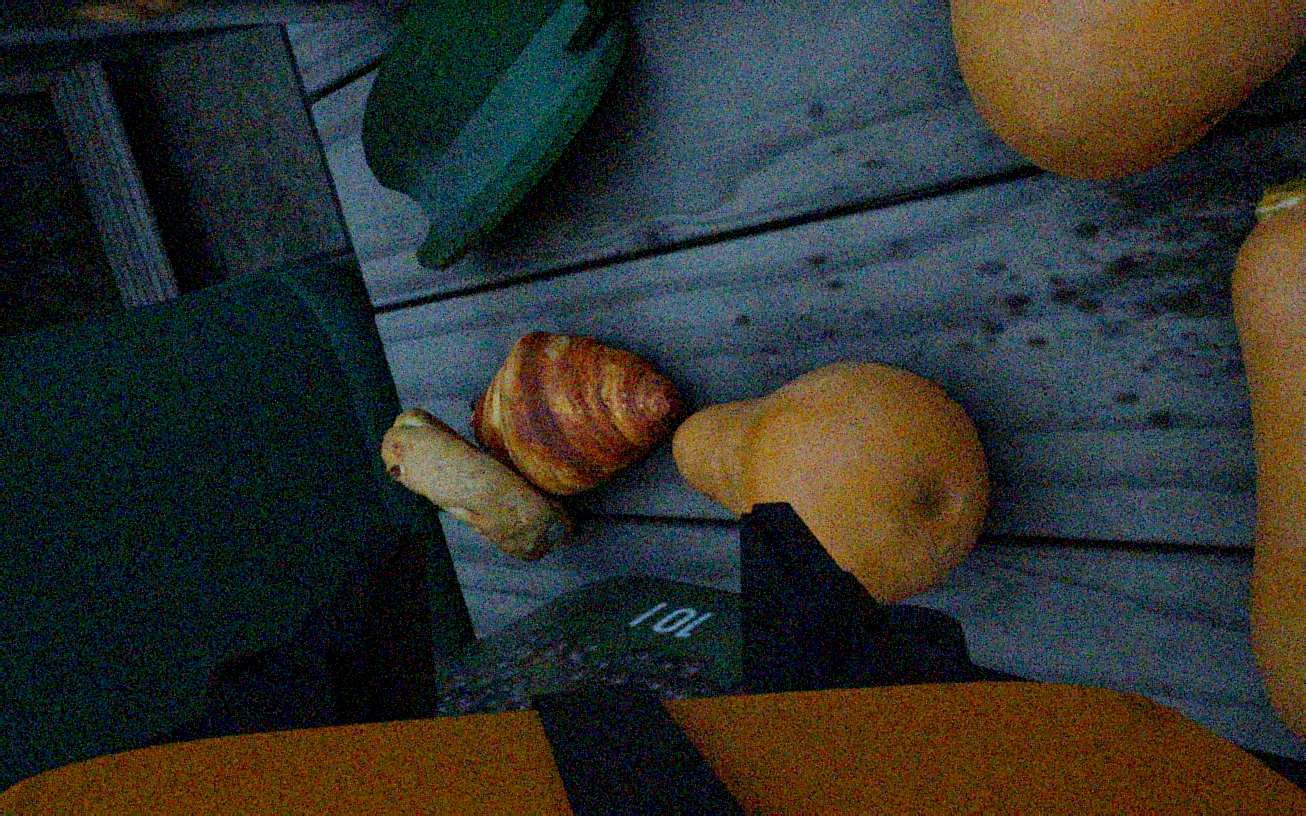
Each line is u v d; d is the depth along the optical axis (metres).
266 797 0.072
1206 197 0.245
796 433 0.275
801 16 0.306
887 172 0.303
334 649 0.119
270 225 2.434
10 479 0.525
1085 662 0.307
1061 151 0.208
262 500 0.612
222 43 2.329
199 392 0.592
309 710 0.103
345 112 0.488
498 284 0.486
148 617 0.566
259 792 0.073
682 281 0.372
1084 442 0.286
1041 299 0.282
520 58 0.385
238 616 0.599
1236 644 0.274
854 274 0.321
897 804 0.067
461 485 0.392
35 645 0.528
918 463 0.268
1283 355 0.211
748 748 0.076
